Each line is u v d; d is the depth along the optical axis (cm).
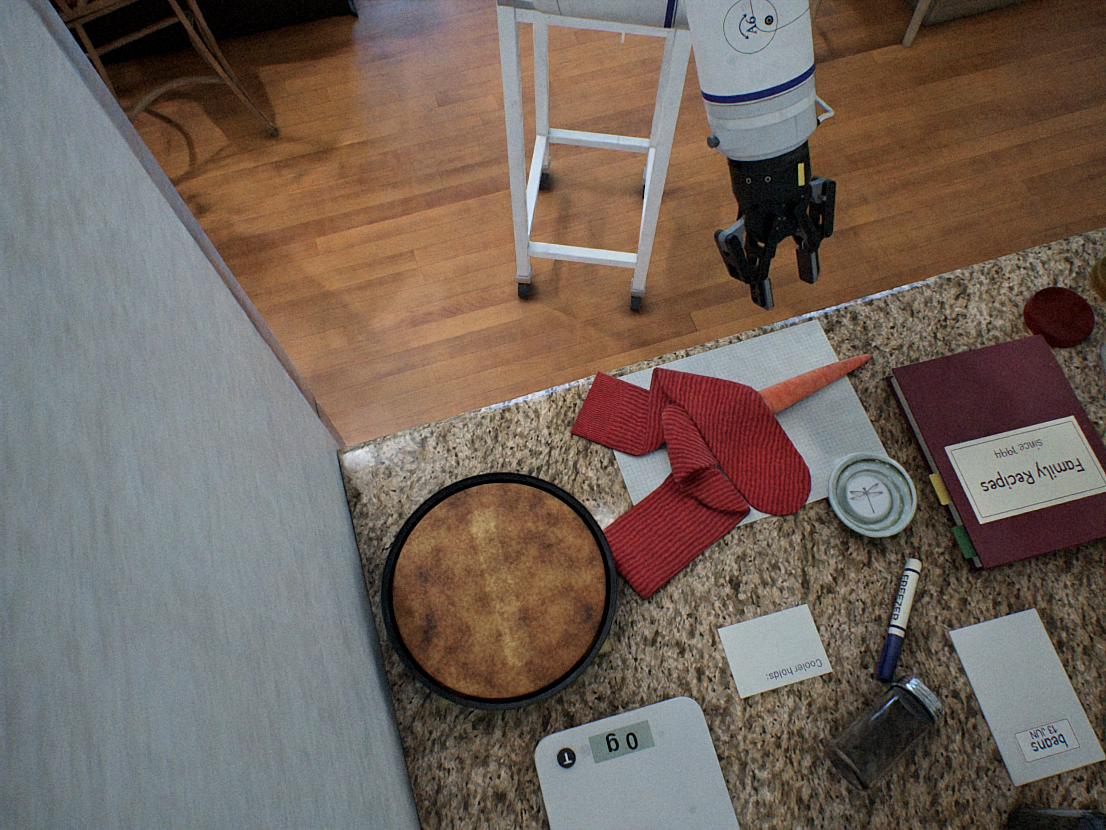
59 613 25.5
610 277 206.6
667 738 76.0
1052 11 248.8
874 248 211.6
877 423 91.6
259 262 206.8
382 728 70.5
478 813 74.8
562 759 74.9
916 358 95.1
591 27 126.6
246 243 209.1
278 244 209.1
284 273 205.5
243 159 220.2
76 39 223.6
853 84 235.1
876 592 83.8
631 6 75.3
